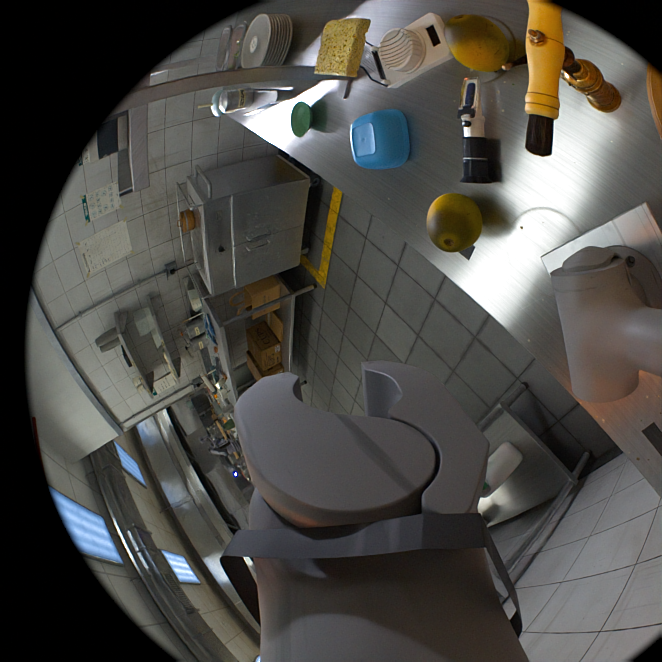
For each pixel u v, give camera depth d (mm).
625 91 203
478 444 89
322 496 71
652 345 174
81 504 1991
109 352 2108
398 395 128
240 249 1959
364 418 104
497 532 1847
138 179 334
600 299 214
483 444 89
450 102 355
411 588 56
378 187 517
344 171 556
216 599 4592
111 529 2423
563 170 306
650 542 569
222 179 1717
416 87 373
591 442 1450
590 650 396
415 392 121
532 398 1629
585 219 316
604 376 233
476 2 235
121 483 3067
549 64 133
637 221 264
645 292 273
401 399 116
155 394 2881
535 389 1594
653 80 107
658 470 350
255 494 86
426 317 1947
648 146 220
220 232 1764
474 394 1924
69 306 1521
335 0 346
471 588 61
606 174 272
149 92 229
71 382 1854
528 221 369
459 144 381
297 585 59
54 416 1790
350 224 2076
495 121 330
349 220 2066
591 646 407
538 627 633
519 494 1618
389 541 58
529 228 373
